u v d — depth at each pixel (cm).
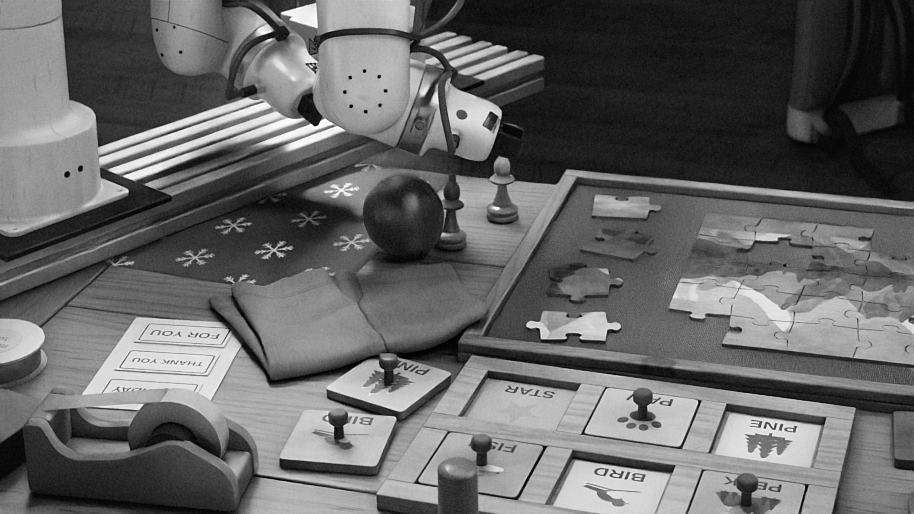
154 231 160.4
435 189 173.2
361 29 144.4
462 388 132.8
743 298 147.9
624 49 463.7
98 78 438.1
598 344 140.4
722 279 151.4
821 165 385.7
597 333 141.6
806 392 133.0
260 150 172.1
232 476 117.8
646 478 122.1
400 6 146.0
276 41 166.0
